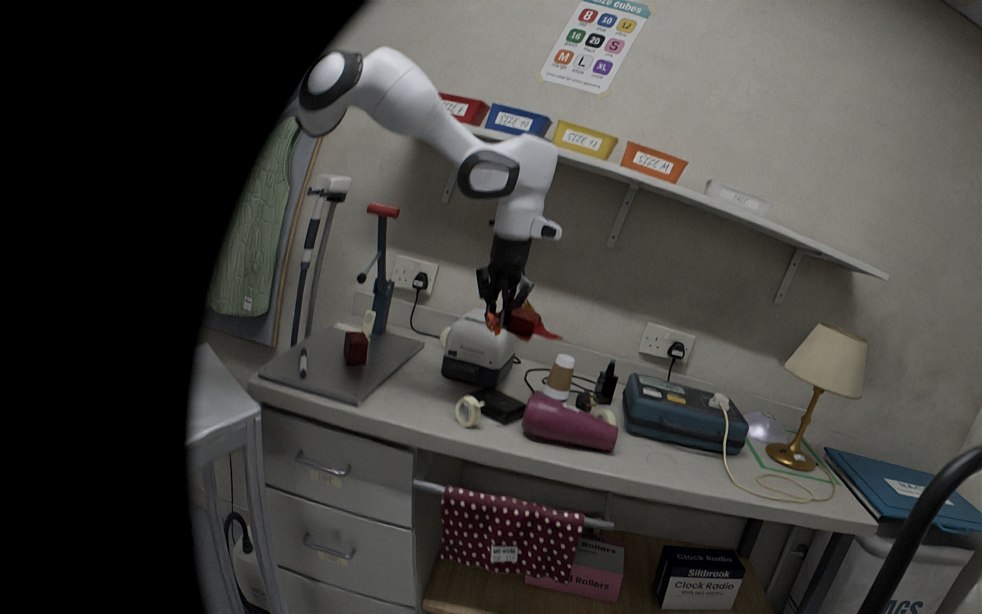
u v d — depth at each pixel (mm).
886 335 1717
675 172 1058
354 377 652
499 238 677
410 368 838
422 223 915
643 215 1219
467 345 879
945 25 1272
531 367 1182
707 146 1204
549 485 1415
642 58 999
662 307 1359
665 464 1045
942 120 1440
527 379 1102
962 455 611
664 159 1029
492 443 780
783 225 1405
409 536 756
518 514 782
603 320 1297
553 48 865
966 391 1972
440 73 727
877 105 1338
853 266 1336
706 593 1385
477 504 737
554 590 1167
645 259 1277
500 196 624
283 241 616
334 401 578
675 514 1660
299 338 797
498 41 772
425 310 1007
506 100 881
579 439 906
